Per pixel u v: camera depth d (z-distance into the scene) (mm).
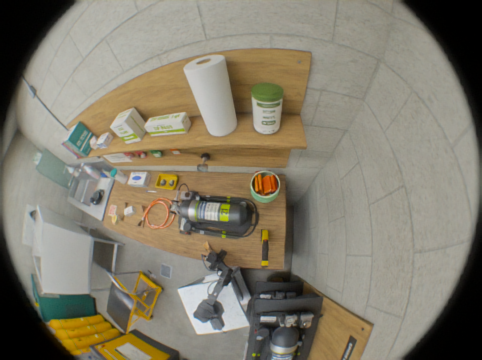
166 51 341
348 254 505
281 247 876
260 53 343
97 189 1347
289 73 393
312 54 319
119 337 734
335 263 601
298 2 166
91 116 561
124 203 1115
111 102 501
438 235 86
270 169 1061
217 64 302
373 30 140
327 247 744
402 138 239
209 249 898
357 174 522
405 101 189
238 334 1176
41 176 1043
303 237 1278
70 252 802
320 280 717
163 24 240
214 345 1094
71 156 1154
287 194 1499
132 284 1552
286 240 1685
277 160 906
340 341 246
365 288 308
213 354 1007
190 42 321
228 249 914
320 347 336
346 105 462
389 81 228
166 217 1062
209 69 303
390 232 278
